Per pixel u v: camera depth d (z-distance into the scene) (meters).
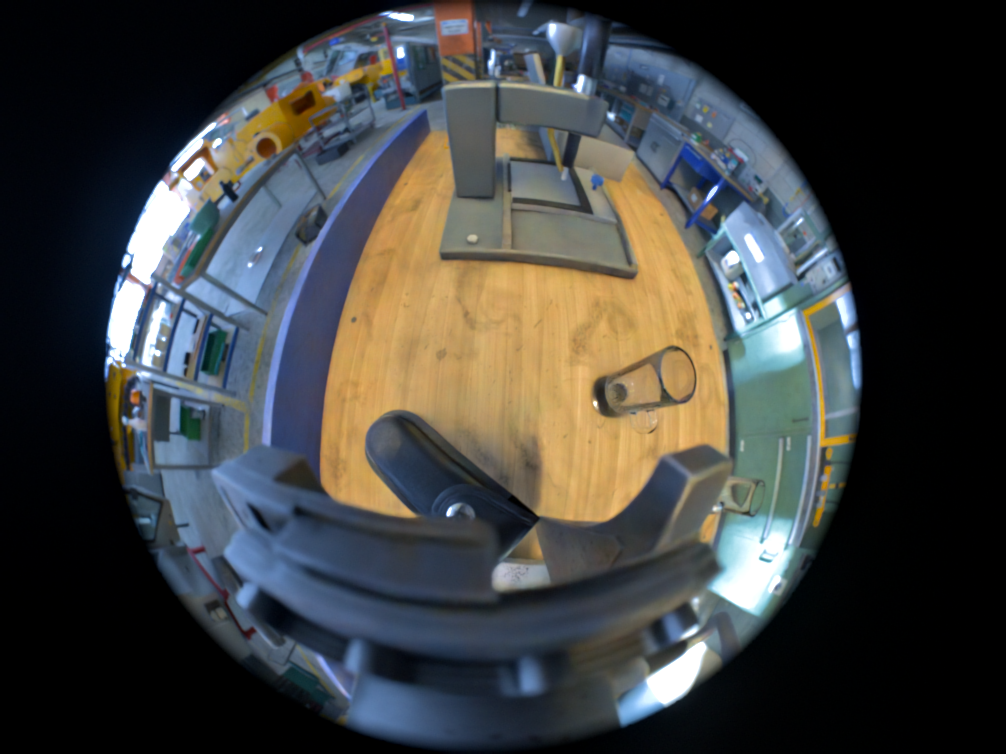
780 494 0.392
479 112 0.165
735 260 0.993
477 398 0.280
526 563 0.221
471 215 0.318
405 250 0.334
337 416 0.279
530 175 0.329
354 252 0.313
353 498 0.254
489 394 0.281
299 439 0.225
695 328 0.296
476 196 0.324
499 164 0.359
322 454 0.267
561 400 0.277
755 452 0.719
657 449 0.257
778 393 0.583
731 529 0.706
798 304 0.389
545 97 0.132
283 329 0.202
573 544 0.070
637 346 0.290
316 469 0.253
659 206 0.371
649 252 0.331
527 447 0.266
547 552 0.097
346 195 0.253
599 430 0.268
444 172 0.390
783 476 0.415
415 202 0.365
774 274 0.540
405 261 0.329
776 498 0.414
